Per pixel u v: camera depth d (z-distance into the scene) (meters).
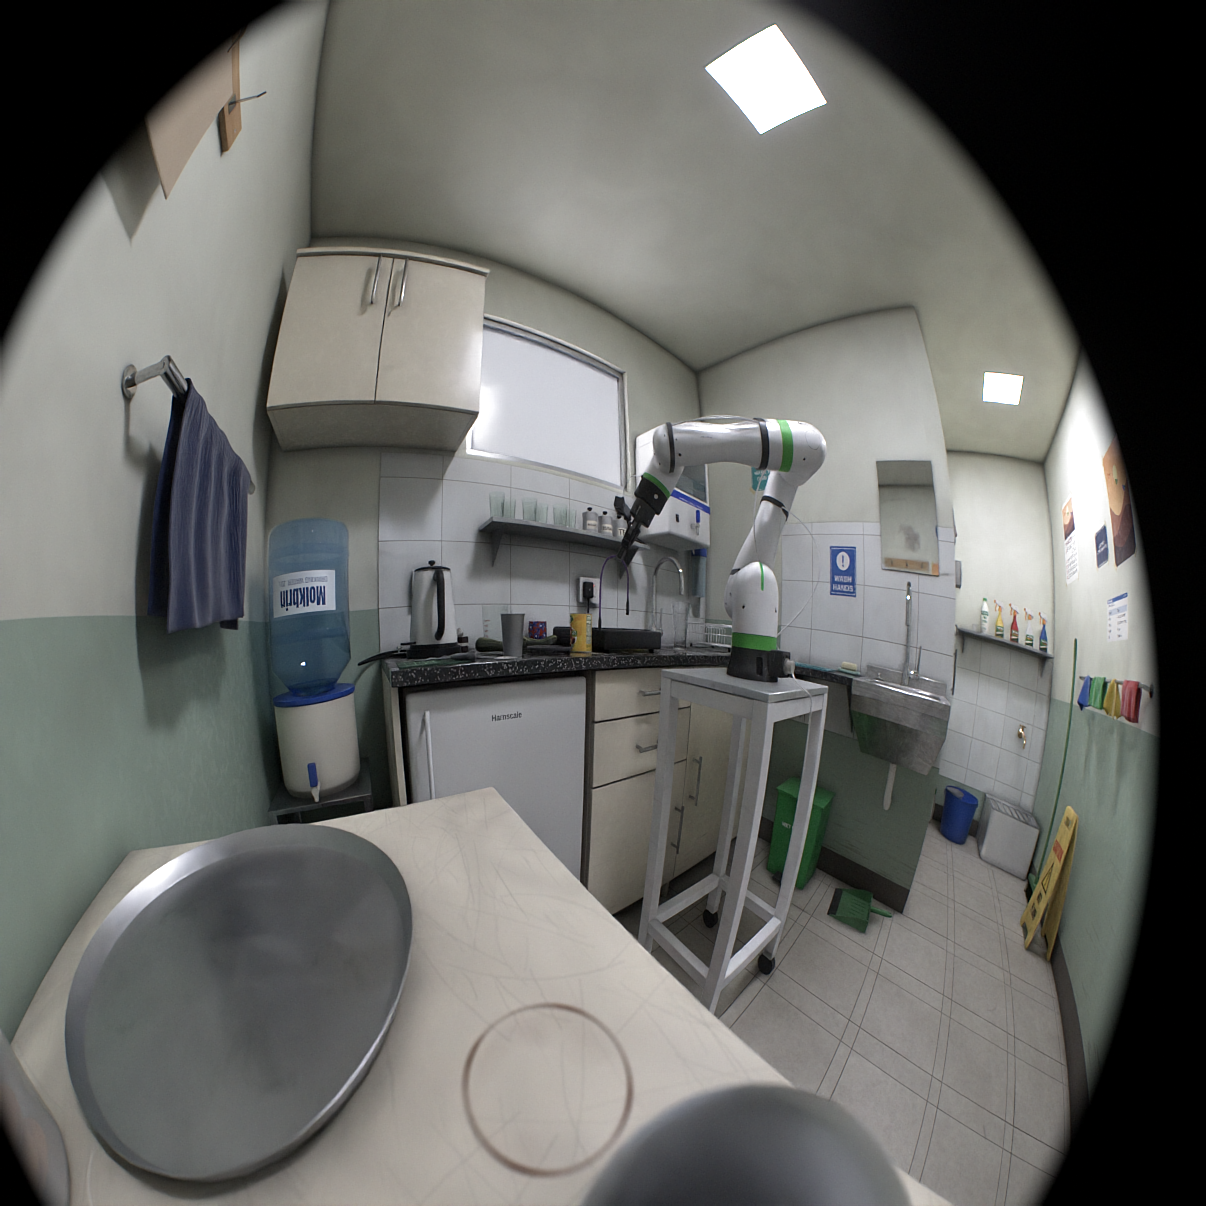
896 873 1.069
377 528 1.128
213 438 0.336
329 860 0.300
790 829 1.430
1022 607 0.725
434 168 0.548
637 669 1.131
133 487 0.207
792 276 0.775
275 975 0.173
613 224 0.838
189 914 0.188
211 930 0.184
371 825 0.374
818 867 1.491
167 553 0.288
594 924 0.252
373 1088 0.131
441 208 0.734
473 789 0.927
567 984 0.203
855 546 1.157
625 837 1.239
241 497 0.510
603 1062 0.154
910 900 1.063
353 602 1.136
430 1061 0.151
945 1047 0.421
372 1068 0.141
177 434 0.247
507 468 1.321
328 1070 0.130
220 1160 0.063
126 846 0.223
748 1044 0.798
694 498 1.561
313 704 0.846
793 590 1.519
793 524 1.447
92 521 0.136
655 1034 0.166
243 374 0.503
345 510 1.055
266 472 0.855
